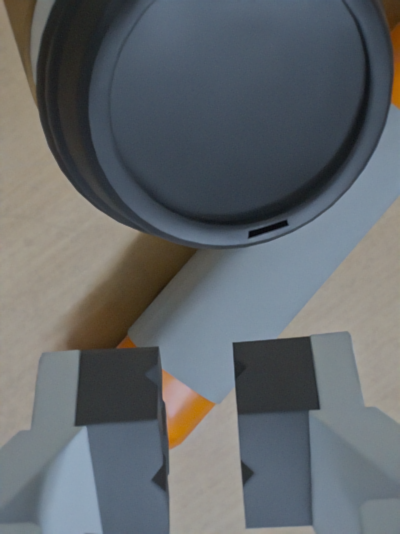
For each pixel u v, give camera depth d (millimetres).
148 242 374
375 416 157
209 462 413
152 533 169
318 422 157
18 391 381
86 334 380
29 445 157
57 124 244
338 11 245
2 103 344
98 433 160
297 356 168
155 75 239
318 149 254
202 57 240
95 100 235
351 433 154
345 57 249
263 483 165
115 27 231
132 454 162
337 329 407
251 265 364
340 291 402
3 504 147
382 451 151
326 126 253
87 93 235
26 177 355
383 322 411
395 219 397
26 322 373
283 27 243
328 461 159
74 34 236
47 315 374
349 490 156
